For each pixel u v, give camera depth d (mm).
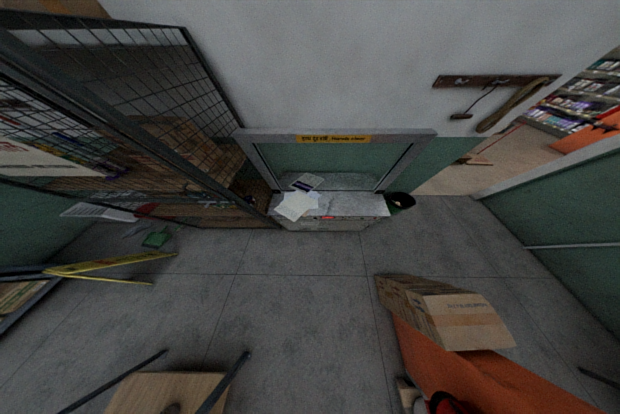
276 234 1594
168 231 1627
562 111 3305
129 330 1068
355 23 473
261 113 776
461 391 560
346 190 1129
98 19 289
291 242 1529
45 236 1404
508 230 1611
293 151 1056
